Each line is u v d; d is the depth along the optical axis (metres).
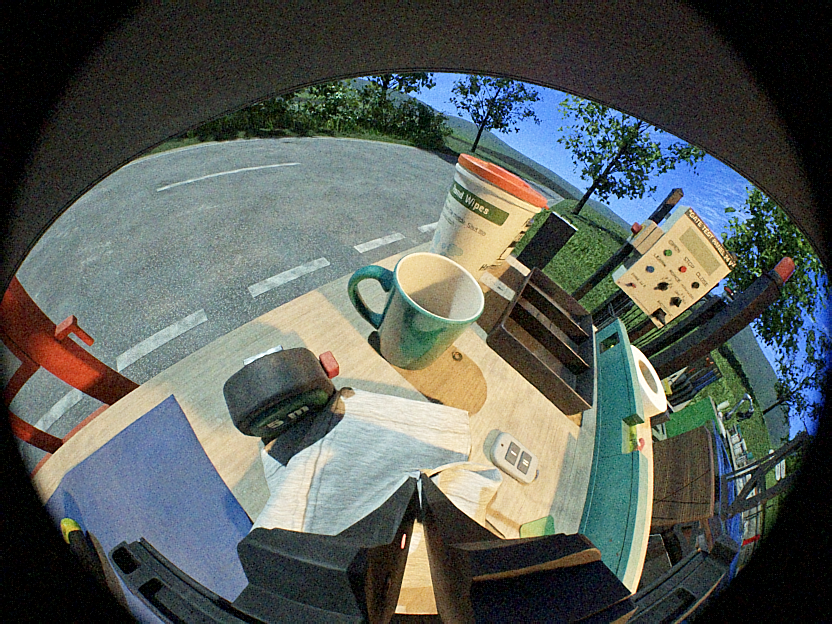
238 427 0.089
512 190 0.172
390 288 0.156
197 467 0.090
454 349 0.243
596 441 0.209
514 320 0.311
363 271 0.160
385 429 0.137
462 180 0.200
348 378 0.181
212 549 0.060
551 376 0.219
